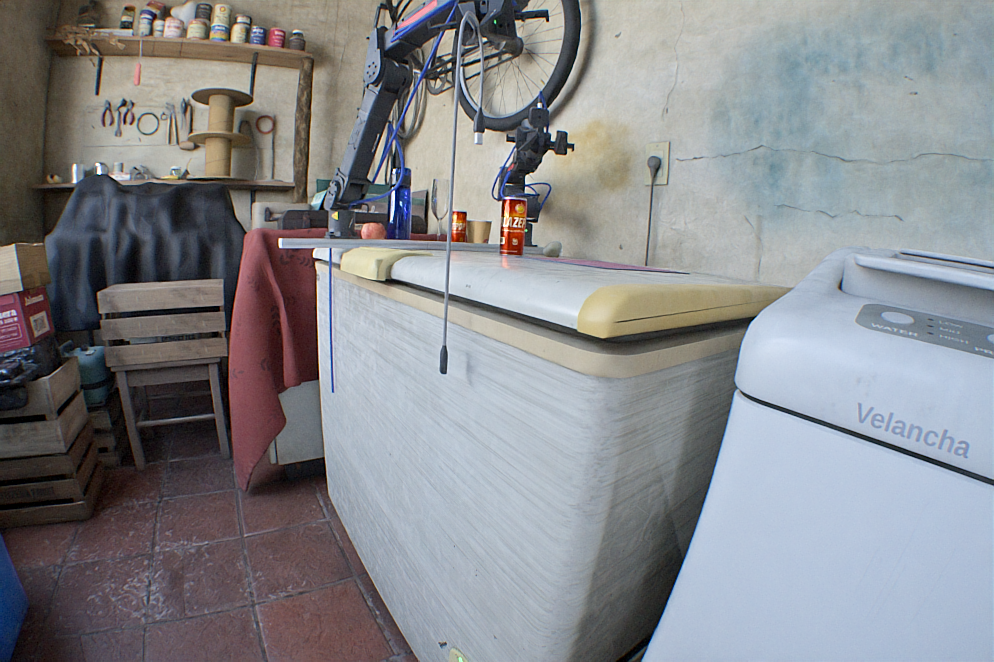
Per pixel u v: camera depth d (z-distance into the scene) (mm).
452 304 501
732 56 770
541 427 378
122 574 855
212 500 1274
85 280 1342
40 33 1276
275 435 1271
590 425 333
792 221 728
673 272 658
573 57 1105
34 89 1361
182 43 1730
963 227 435
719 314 399
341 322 960
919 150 481
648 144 1014
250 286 1206
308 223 1577
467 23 482
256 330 1223
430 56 629
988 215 393
